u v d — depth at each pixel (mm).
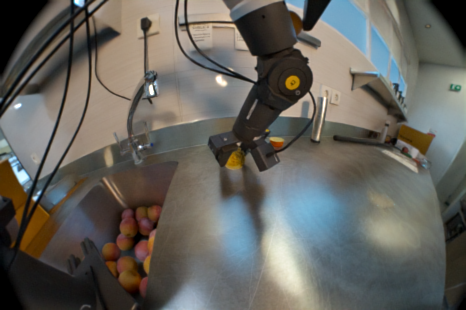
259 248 128
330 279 78
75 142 227
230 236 145
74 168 262
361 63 322
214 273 102
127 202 382
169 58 243
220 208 187
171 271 97
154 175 358
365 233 110
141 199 396
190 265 108
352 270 76
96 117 239
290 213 171
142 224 322
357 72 317
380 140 634
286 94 116
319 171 267
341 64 337
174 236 139
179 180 254
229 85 359
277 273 99
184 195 212
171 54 236
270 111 145
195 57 268
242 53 293
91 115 222
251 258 118
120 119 295
